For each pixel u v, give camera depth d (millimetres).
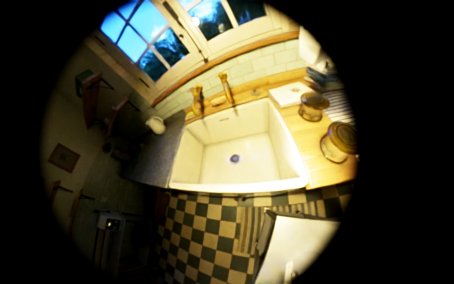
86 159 860
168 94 659
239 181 578
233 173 631
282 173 382
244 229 752
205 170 781
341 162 103
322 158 154
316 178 149
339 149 92
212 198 1171
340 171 101
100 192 942
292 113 278
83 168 803
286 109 303
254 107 469
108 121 851
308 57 57
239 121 589
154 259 987
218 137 779
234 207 956
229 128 665
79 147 785
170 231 1195
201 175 777
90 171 883
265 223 551
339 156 102
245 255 579
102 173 1037
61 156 549
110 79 504
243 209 883
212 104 603
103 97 662
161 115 872
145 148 1008
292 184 201
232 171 643
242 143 705
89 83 374
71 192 585
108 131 855
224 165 705
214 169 737
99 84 510
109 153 1187
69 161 639
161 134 890
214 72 475
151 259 1005
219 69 452
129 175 943
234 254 638
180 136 679
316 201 450
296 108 272
